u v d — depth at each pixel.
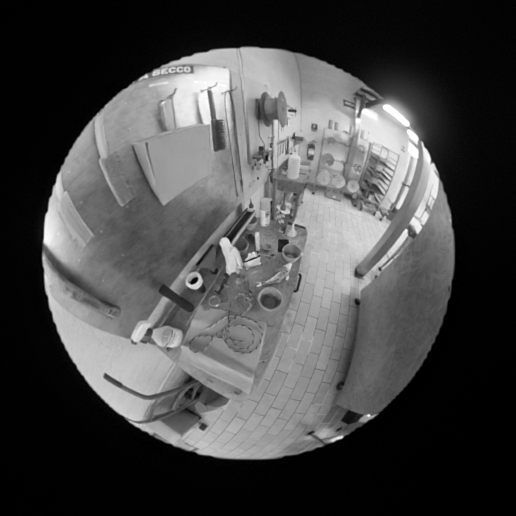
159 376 0.552
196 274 0.562
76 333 0.128
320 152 2.297
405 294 0.512
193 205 0.505
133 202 0.281
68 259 0.126
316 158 2.587
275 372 0.966
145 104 0.143
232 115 0.460
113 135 0.132
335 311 1.261
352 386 0.546
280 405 0.737
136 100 0.106
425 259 0.366
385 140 1.256
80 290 0.148
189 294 0.635
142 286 0.381
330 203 2.585
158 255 0.421
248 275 0.683
